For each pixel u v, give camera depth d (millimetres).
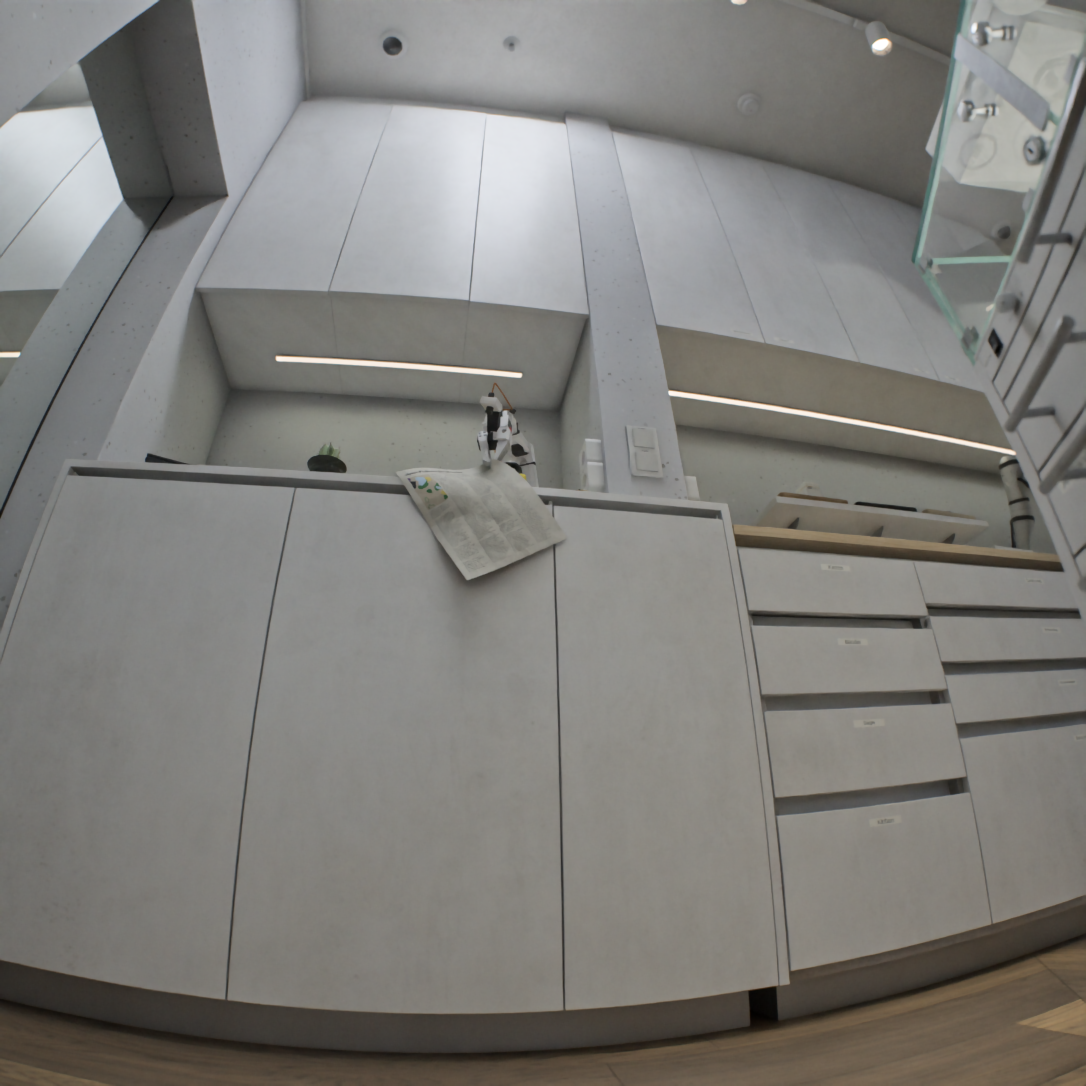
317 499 1098
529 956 792
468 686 978
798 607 1141
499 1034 770
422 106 2334
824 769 989
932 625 1171
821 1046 669
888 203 2566
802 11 1946
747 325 1822
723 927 843
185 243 1558
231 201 1721
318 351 1853
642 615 1084
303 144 2014
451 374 1967
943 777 1008
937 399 2004
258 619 974
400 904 803
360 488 1148
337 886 801
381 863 827
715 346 1844
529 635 1035
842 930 856
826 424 2164
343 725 916
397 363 1904
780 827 931
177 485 1067
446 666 988
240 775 853
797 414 2121
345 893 798
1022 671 1207
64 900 712
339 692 940
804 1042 697
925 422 2124
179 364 1552
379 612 1014
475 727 947
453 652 1001
